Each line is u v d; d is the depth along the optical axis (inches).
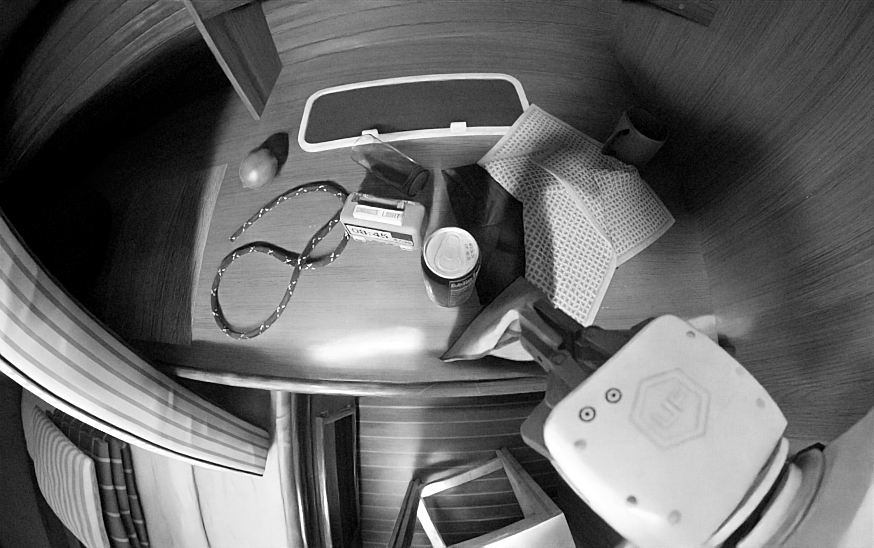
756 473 2.58
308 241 17.26
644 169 18.43
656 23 15.29
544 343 7.31
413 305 16.12
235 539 20.51
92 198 15.20
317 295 16.36
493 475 42.81
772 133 8.88
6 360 3.16
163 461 22.18
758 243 11.45
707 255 16.11
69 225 12.82
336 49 22.41
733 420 3.43
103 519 13.94
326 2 17.93
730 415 3.52
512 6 20.15
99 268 16.67
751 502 2.16
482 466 38.56
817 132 5.81
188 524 19.30
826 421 5.51
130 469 21.17
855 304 4.84
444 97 20.23
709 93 12.90
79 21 7.56
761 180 10.55
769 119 8.78
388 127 19.48
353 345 15.59
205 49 18.06
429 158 18.64
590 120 19.63
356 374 15.18
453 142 18.97
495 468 38.40
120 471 19.30
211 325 15.96
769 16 5.51
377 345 15.58
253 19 16.01
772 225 10.23
